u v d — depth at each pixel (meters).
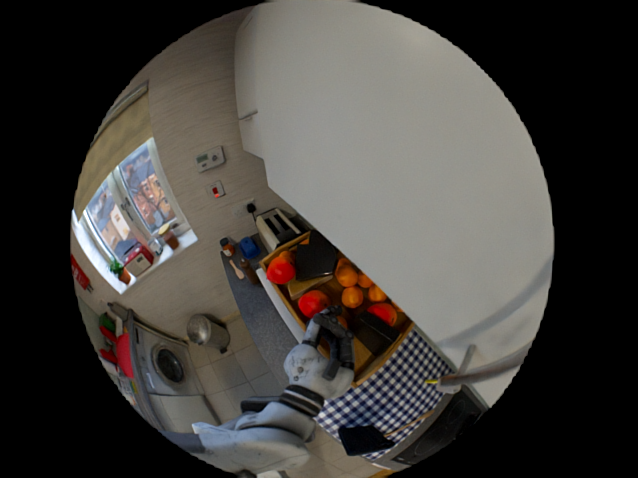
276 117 0.171
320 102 0.102
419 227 0.091
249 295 0.670
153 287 0.595
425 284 0.102
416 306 0.118
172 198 0.603
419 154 0.066
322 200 0.182
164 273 0.632
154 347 0.512
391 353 0.240
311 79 0.088
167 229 0.563
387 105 0.062
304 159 0.171
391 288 0.143
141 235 0.511
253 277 0.673
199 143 0.438
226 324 1.319
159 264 0.574
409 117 0.056
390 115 0.066
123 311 0.352
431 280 0.095
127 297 0.416
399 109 0.058
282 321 0.591
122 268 0.404
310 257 0.386
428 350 0.430
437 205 0.072
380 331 0.249
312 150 0.151
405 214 0.097
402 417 0.223
